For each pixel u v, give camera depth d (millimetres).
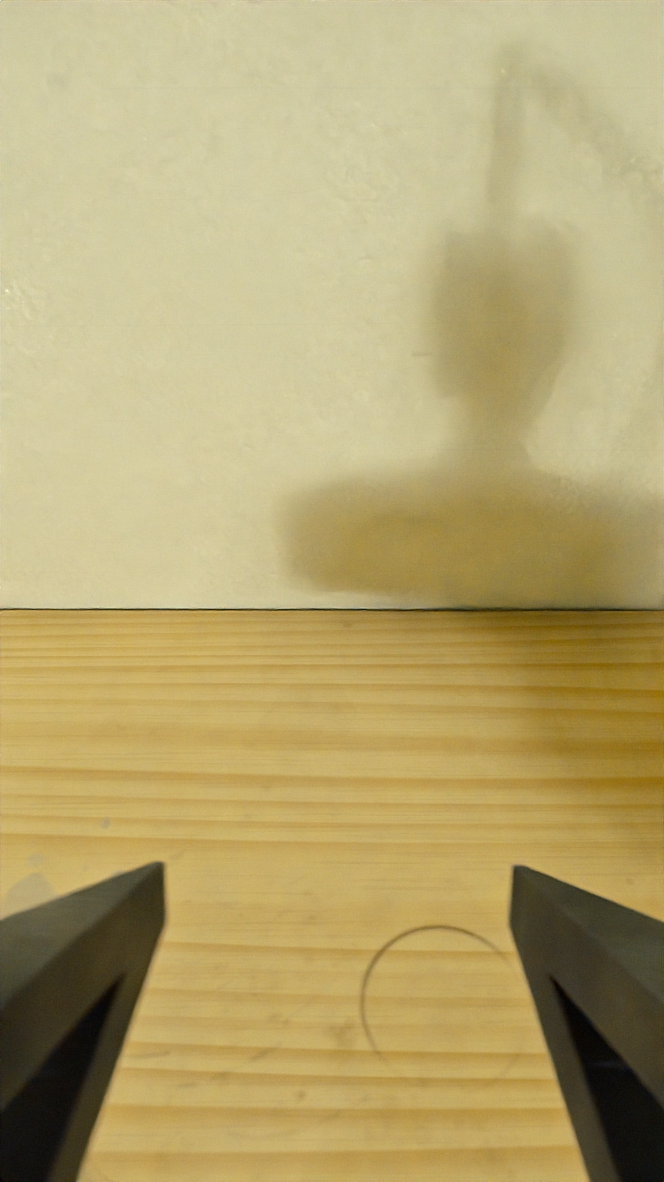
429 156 350
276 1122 332
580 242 373
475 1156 325
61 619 500
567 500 463
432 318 395
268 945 377
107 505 462
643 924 110
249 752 442
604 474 452
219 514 466
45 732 448
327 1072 344
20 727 450
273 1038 352
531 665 481
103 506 462
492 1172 322
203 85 332
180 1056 347
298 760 439
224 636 493
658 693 470
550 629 499
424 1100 337
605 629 500
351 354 406
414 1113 334
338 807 422
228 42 323
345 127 342
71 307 390
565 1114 335
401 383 416
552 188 358
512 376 414
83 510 464
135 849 406
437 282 384
